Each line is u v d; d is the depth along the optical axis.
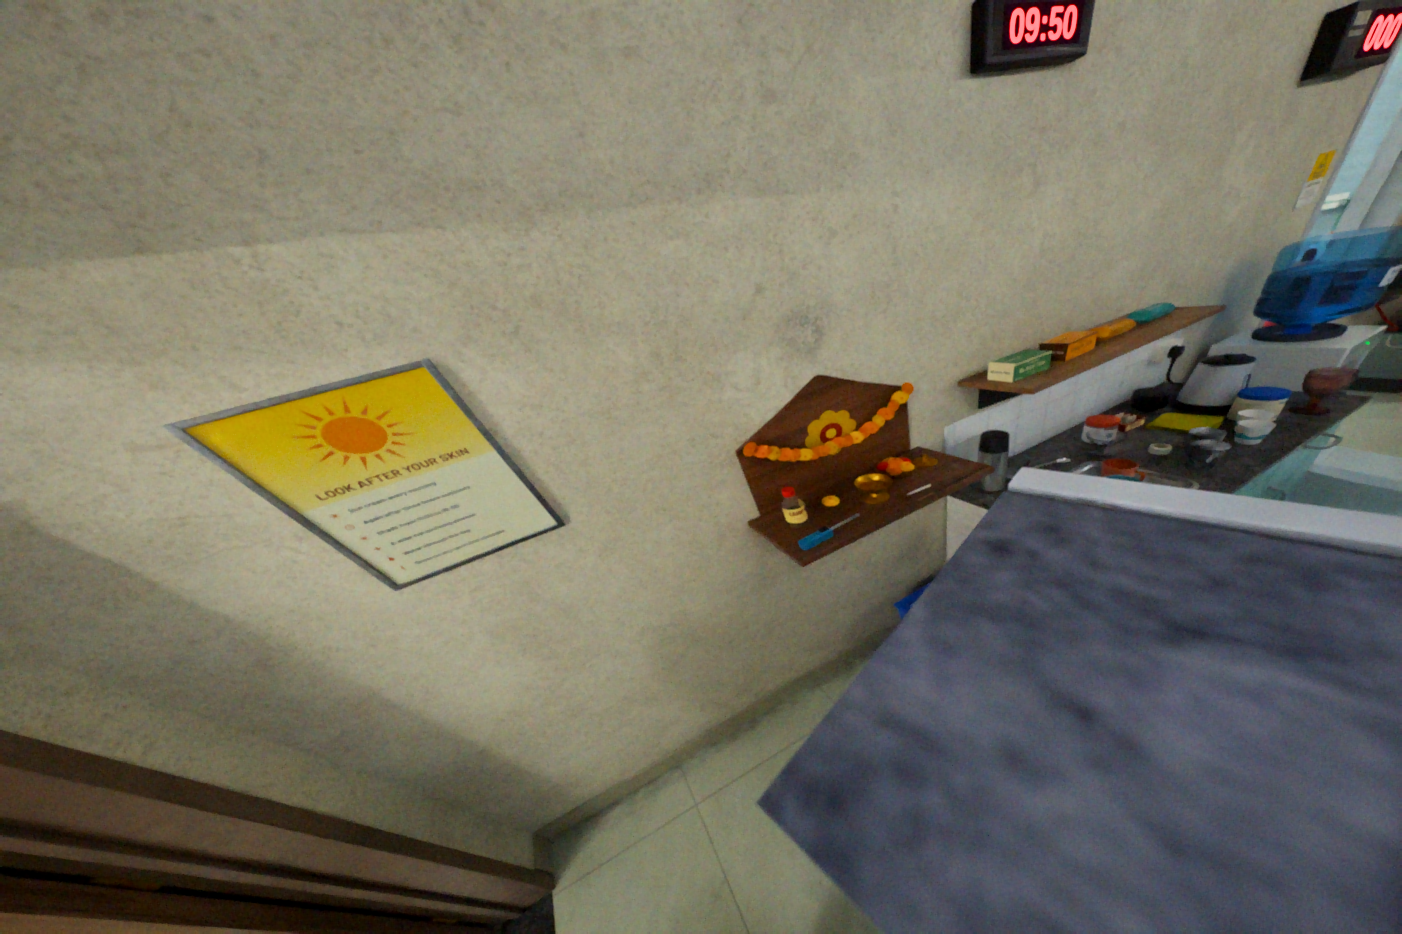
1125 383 1.545
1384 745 0.268
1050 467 1.323
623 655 1.070
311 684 0.752
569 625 0.947
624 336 0.707
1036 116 0.858
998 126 0.831
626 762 1.301
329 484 0.617
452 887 0.973
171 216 0.448
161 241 0.452
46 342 0.450
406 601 0.757
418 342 0.590
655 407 0.791
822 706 1.489
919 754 0.323
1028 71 0.803
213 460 0.545
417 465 0.656
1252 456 1.153
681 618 1.101
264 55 0.426
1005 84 0.795
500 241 0.577
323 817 0.761
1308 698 0.299
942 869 0.262
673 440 0.841
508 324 0.627
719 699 1.365
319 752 0.822
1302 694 0.302
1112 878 0.243
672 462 0.865
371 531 0.671
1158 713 0.312
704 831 1.229
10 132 0.386
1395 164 1.889
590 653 1.016
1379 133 2.604
